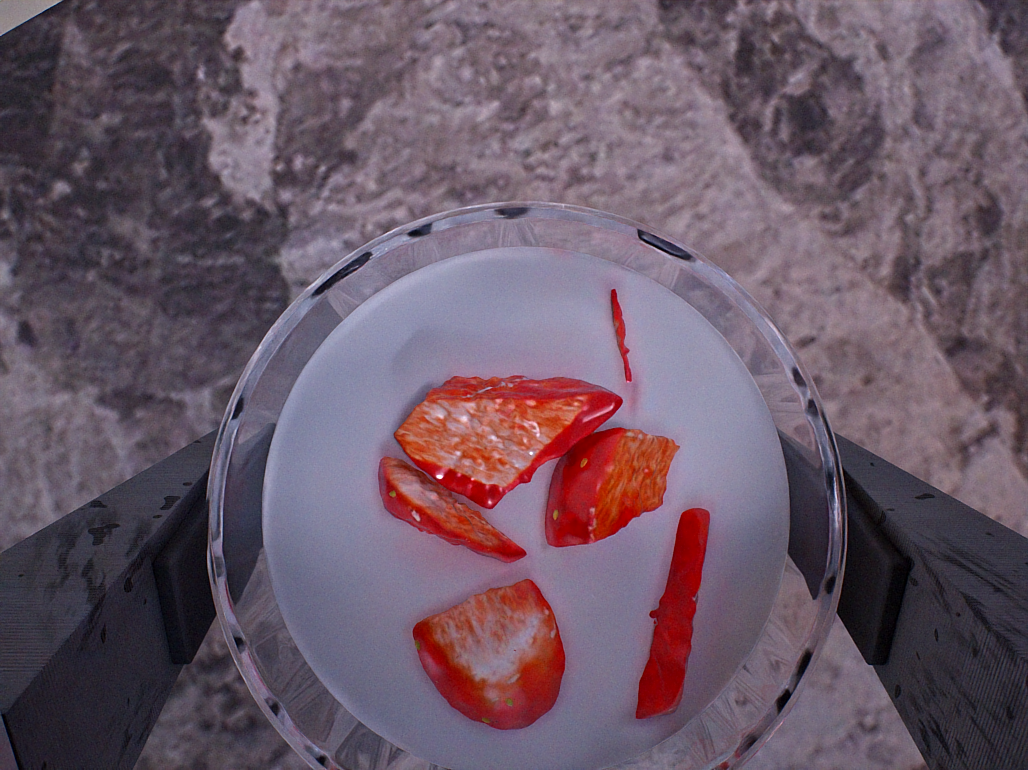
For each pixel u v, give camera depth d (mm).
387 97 210
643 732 91
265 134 210
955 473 199
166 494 81
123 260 208
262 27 212
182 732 197
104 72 212
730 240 205
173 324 206
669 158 207
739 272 205
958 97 207
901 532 76
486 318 95
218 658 199
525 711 89
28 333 206
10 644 58
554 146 208
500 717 89
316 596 93
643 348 95
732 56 209
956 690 66
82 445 204
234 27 212
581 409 89
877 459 91
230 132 210
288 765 196
